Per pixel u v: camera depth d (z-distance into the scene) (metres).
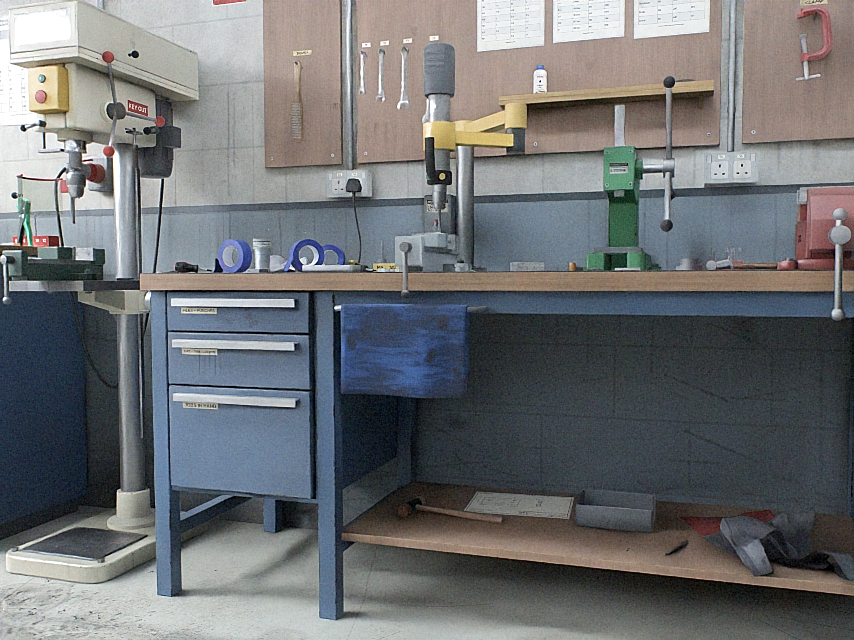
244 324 2.091
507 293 1.888
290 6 2.720
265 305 2.044
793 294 1.697
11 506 2.730
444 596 2.224
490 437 2.605
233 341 2.078
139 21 2.938
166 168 2.768
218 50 2.843
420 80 2.591
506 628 2.019
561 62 2.449
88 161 2.969
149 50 2.578
